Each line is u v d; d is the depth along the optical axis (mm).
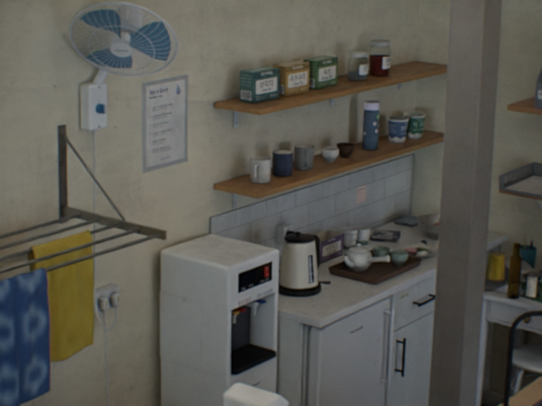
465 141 2061
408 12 6019
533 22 5755
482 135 2061
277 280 4893
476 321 2156
